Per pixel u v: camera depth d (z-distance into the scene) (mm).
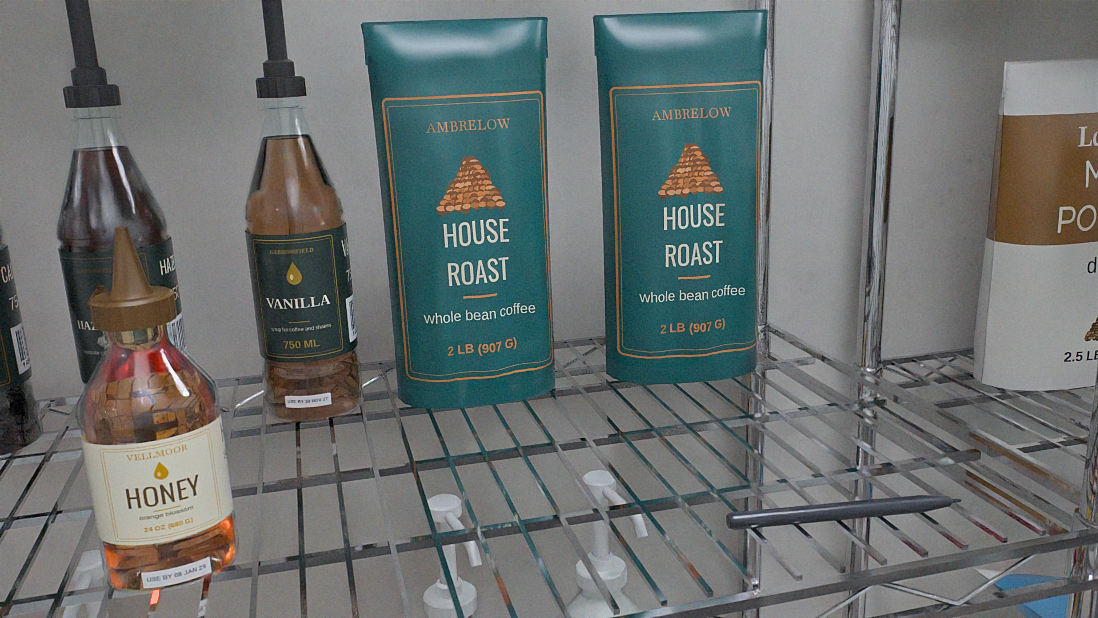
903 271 1019
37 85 768
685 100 736
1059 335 891
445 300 722
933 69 968
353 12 814
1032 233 867
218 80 801
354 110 835
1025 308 888
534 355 756
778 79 928
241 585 919
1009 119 858
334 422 748
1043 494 1149
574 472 629
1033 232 867
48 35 761
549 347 766
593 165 903
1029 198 862
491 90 704
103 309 468
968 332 1061
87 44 640
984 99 992
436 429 709
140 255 658
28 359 700
